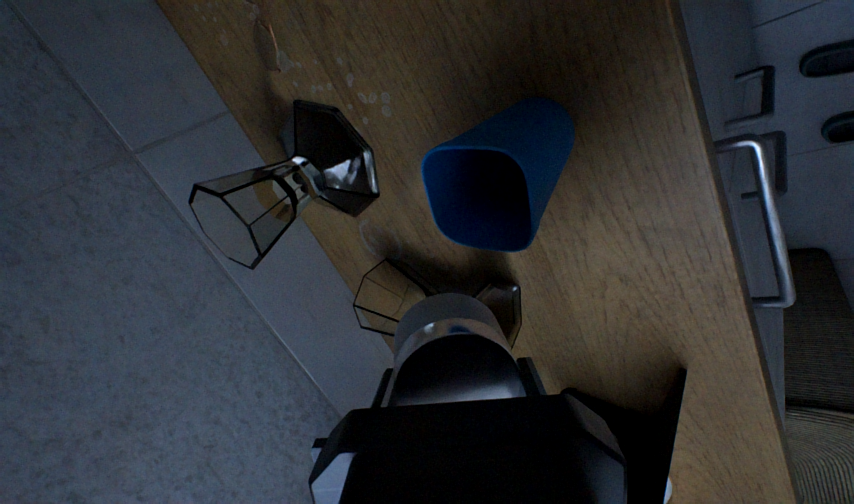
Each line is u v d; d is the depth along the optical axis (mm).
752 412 337
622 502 157
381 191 415
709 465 399
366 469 148
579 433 151
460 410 170
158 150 416
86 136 376
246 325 461
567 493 129
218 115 463
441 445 154
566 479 134
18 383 330
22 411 330
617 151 273
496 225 259
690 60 239
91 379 361
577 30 244
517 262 376
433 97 322
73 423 350
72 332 356
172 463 398
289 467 479
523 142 215
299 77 383
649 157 265
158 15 428
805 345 800
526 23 257
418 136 351
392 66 325
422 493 135
